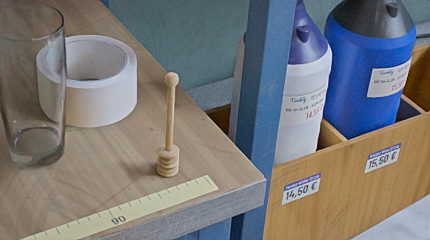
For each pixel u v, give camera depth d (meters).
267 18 0.781
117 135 0.790
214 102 1.445
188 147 0.782
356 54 1.016
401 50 1.017
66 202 0.709
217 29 1.441
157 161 0.762
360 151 1.070
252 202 0.763
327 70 0.974
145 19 1.342
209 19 1.418
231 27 1.457
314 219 1.105
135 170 0.750
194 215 0.727
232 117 1.037
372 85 1.037
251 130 0.870
